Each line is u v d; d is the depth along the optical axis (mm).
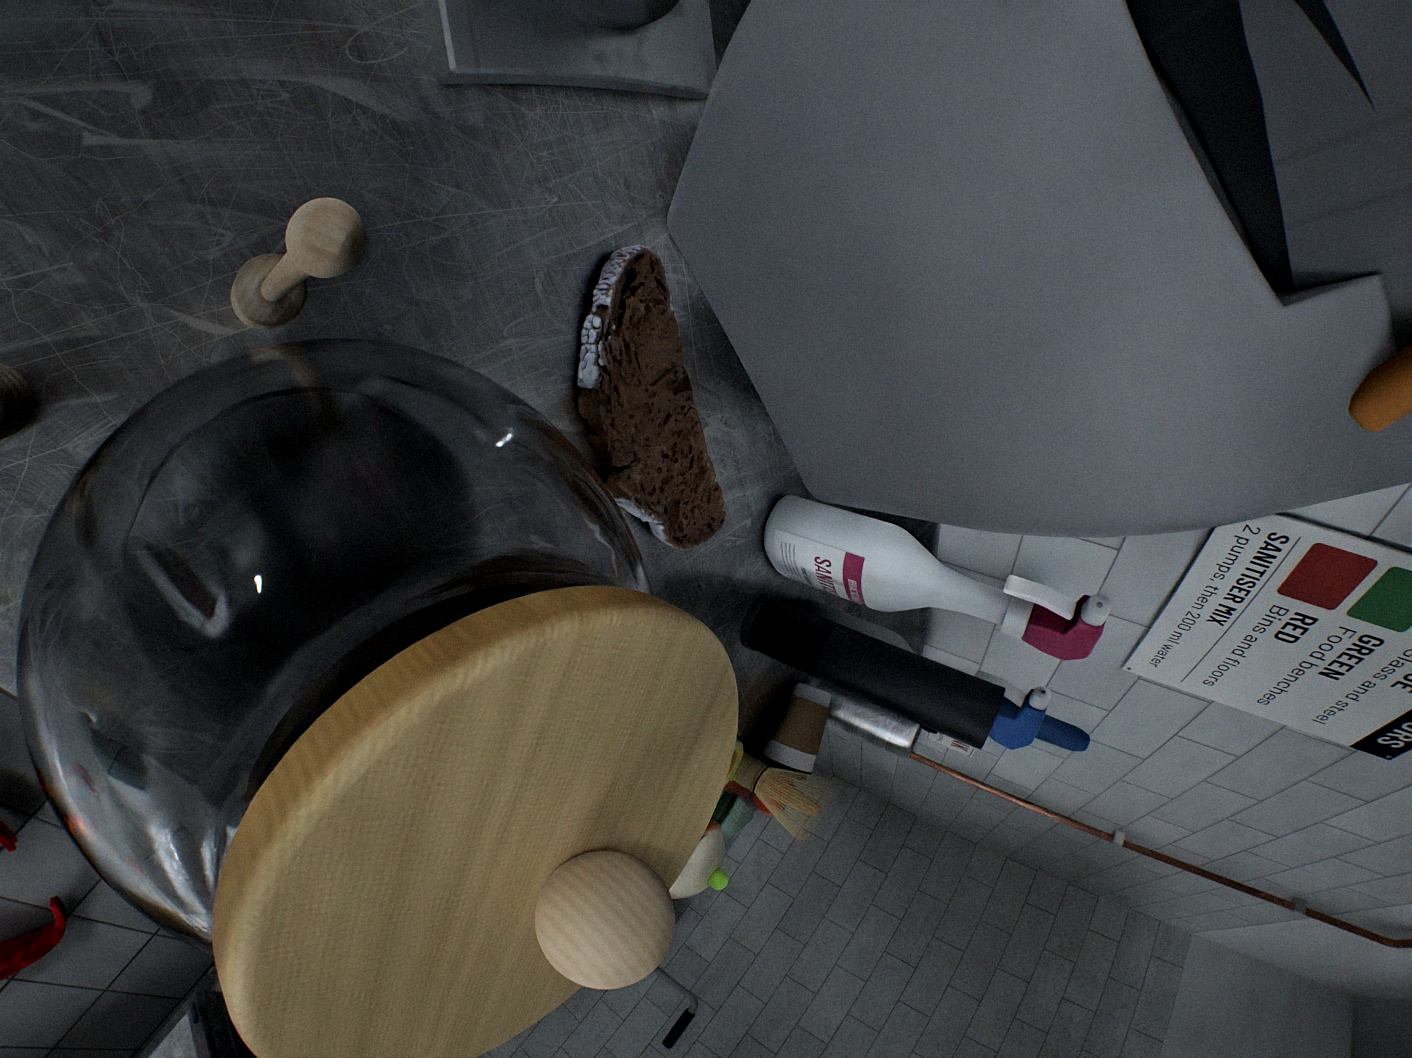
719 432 329
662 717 73
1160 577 395
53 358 75
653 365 247
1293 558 282
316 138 112
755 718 517
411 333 162
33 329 70
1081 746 426
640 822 77
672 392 264
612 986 50
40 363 73
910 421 61
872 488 74
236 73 87
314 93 106
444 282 165
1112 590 443
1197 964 768
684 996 1099
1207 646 388
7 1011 369
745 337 80
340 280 136
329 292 134
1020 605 317
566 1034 1051
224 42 81
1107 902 974
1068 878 1025
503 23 130
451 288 168
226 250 105
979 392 52
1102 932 925
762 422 368
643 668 66
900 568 350
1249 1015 633
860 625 485
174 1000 636
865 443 70
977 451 56
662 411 262
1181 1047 654
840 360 66
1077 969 884
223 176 96
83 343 81
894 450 66
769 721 554
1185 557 365
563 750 57
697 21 192
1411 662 235
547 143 176
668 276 254
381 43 113
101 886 538
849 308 59
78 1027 464
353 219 58
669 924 56
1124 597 438
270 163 105
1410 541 209
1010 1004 882
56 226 67
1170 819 607
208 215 97
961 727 320
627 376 237
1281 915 557
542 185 182
